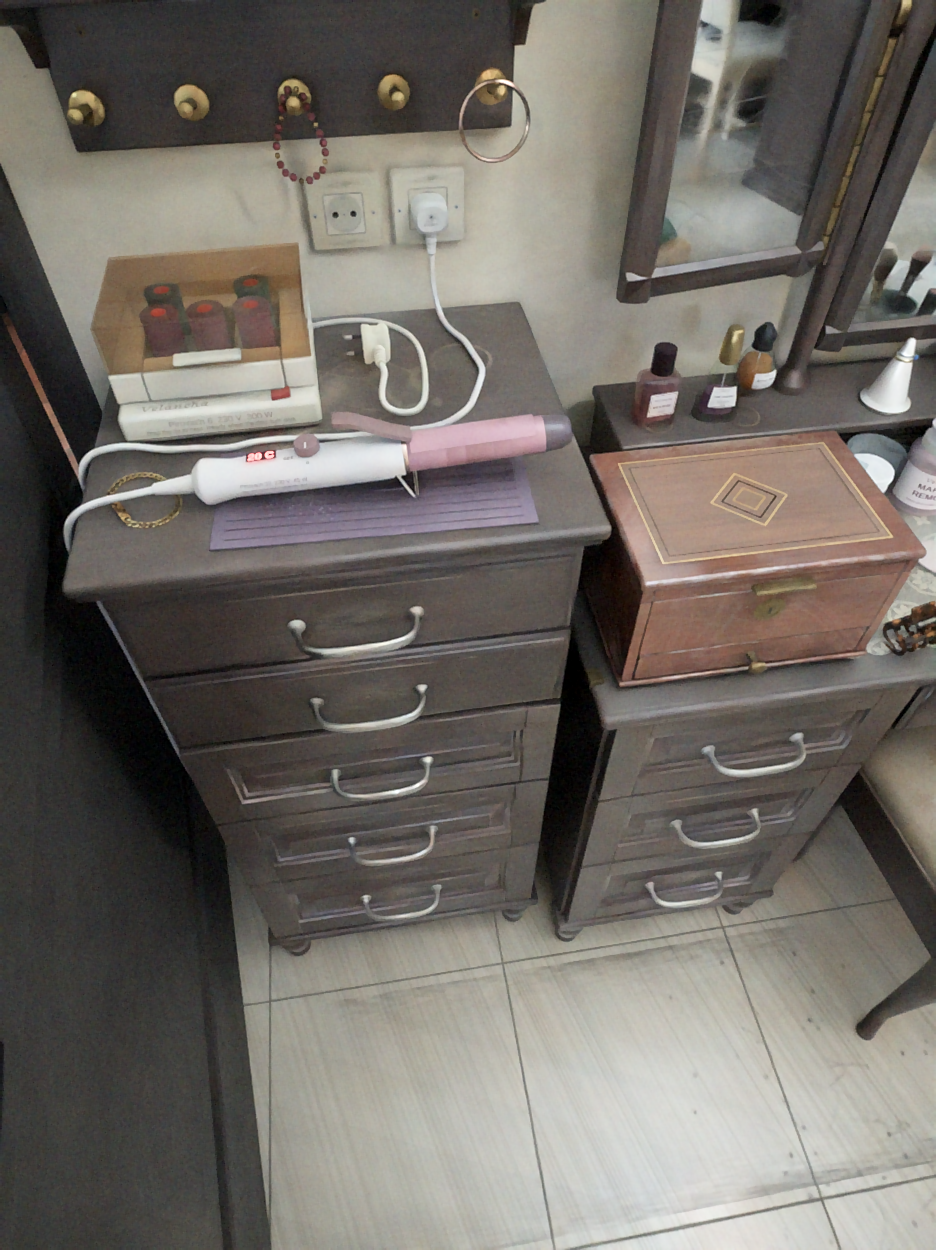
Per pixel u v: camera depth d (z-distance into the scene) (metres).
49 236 0.829
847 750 0.991
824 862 1.512
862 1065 1.289
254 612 0.712
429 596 0.732
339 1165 1.203
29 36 0.677
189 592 0.688
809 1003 1.350
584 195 0.882
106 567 0.654
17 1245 0.497
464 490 0.709
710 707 0.831
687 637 0.784
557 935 1.414
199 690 0.783
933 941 1.087
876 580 0.762
